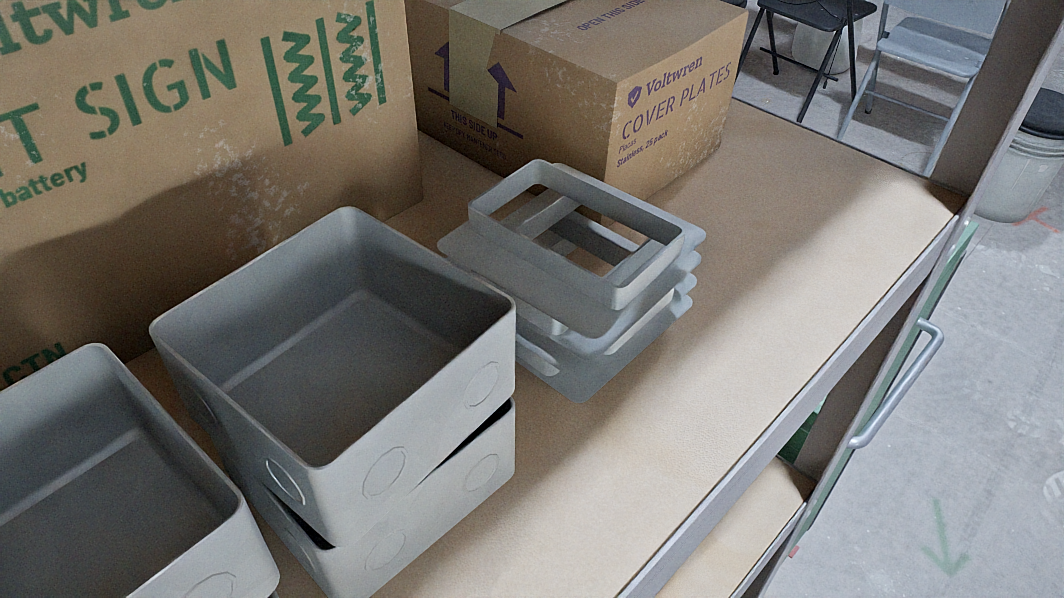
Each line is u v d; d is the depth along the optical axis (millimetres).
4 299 335
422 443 273
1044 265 2479
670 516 340
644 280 353
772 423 385
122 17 310
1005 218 2630
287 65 381
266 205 416
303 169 423
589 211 485
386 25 415
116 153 339
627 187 488
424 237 484
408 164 484
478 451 311
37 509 275
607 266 466
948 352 2181
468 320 317
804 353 415
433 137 567
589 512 341
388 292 350
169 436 264
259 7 354
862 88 2794
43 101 305
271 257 308
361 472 248
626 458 362
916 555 1710
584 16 482
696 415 382
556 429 374
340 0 385
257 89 376
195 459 247
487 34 471
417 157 486
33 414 263
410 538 306
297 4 368
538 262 366
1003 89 479
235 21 348
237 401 314
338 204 456
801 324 431
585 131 451
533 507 342
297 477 243
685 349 416
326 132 421
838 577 1670
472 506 335
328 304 350
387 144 461
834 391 713
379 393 319
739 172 545
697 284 455
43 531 269
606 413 382
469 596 311
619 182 477
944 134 2662
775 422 378
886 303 450
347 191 456
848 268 468
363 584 297
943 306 2324
